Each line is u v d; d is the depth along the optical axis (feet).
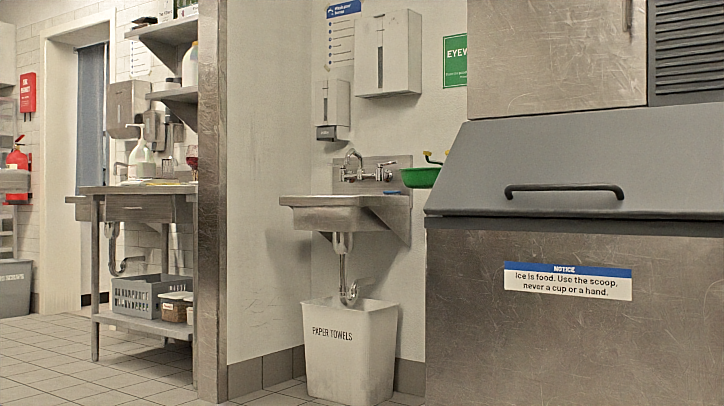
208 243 8.725
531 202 4.988
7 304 14.779
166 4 11.048
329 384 8.759
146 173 11.408
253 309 9.174
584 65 5.589
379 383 8.642
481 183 5.399
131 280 11.261
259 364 9.270
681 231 4.415
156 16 12.613
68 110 15.637
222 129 8.675
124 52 13.261
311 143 10.187
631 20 5.357
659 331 4.507
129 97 12.423
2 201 15.608
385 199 8.484
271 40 9.465
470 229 5.378
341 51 9.817
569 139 5.282
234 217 8.883
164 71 12.457
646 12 5.294
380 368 8.645
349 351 8.523
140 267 12.915
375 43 8.975
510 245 5.175
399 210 8.757
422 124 8.957
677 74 5.141
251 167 9.142
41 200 15.244
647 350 4.554
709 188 4.332
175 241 12.244
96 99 15.300
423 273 8.943
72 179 15.720
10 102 15.876
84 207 11.977
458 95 8.620
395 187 9.108
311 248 10.183
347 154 8.939
